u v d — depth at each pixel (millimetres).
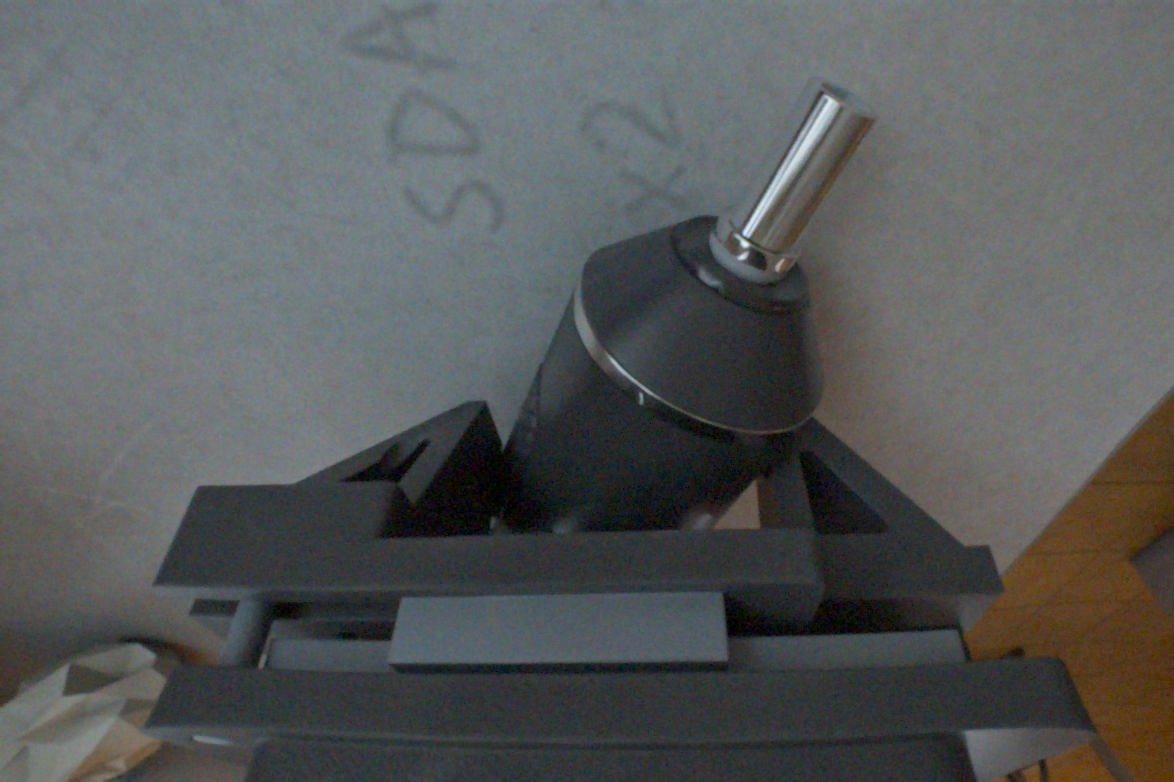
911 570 99
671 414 94
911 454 173
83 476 161
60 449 154
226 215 113
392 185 112
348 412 150
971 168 115
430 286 127
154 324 129
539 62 99
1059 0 96
